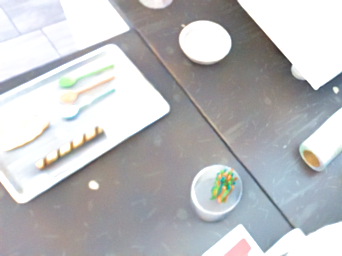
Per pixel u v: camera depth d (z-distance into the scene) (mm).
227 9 875
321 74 732
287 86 829
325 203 730
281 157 745
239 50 832
